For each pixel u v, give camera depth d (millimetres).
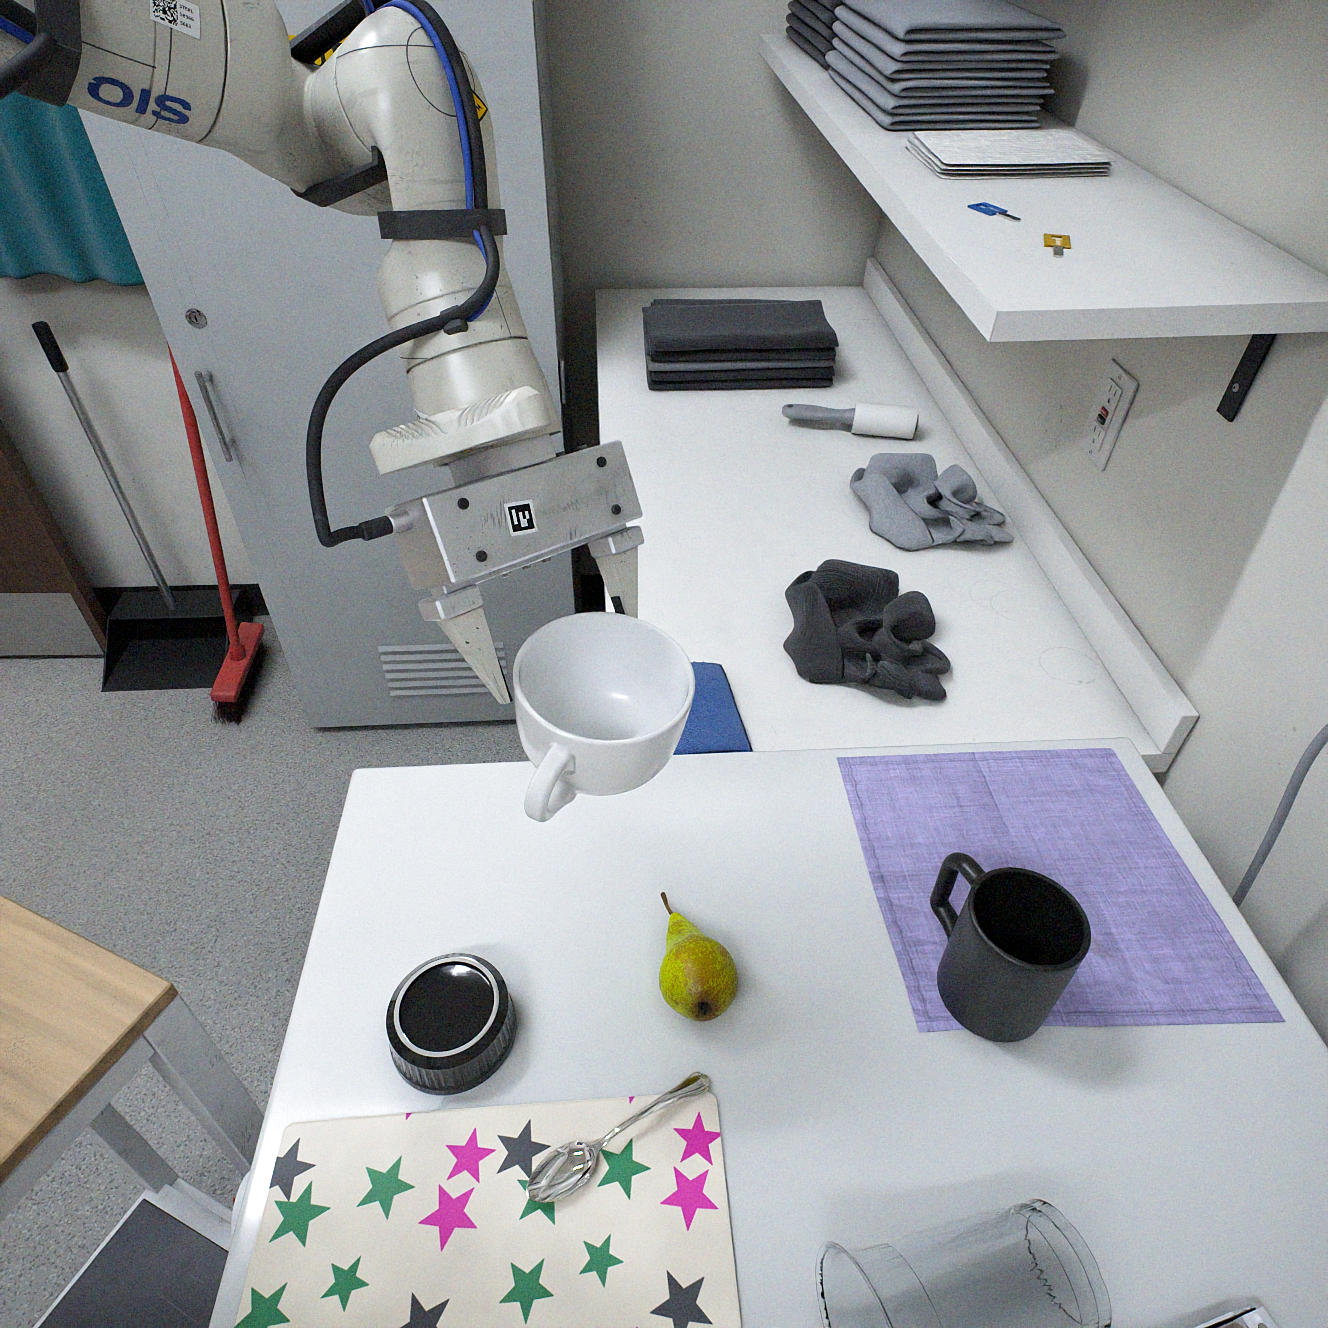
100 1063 615
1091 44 1128
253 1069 1611
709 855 771
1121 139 1067
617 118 1793
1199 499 943
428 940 708
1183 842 791
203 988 1721
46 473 2223
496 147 1382
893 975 692
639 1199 575
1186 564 966
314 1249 554
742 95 1782
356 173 447
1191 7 946
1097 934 721
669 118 1799
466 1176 583
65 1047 619
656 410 1571
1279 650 841
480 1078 623
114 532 2345
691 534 1290
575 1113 612
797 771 843
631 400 1597
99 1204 1458
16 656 2378
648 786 826
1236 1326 525
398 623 1989
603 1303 535
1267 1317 528
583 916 726
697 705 1013
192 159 1370
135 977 656
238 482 1732
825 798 819
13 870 1912
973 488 1334
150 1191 1336
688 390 1630
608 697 580
